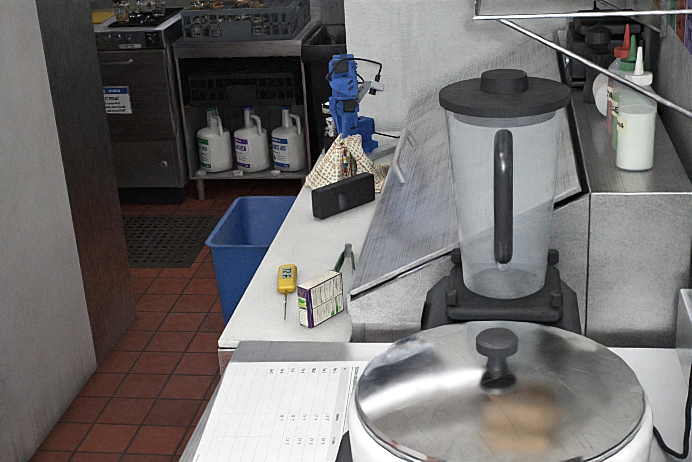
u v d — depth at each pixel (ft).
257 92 15.835
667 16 6.189
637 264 5.087
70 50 10.709
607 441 3.164
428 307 4.652
